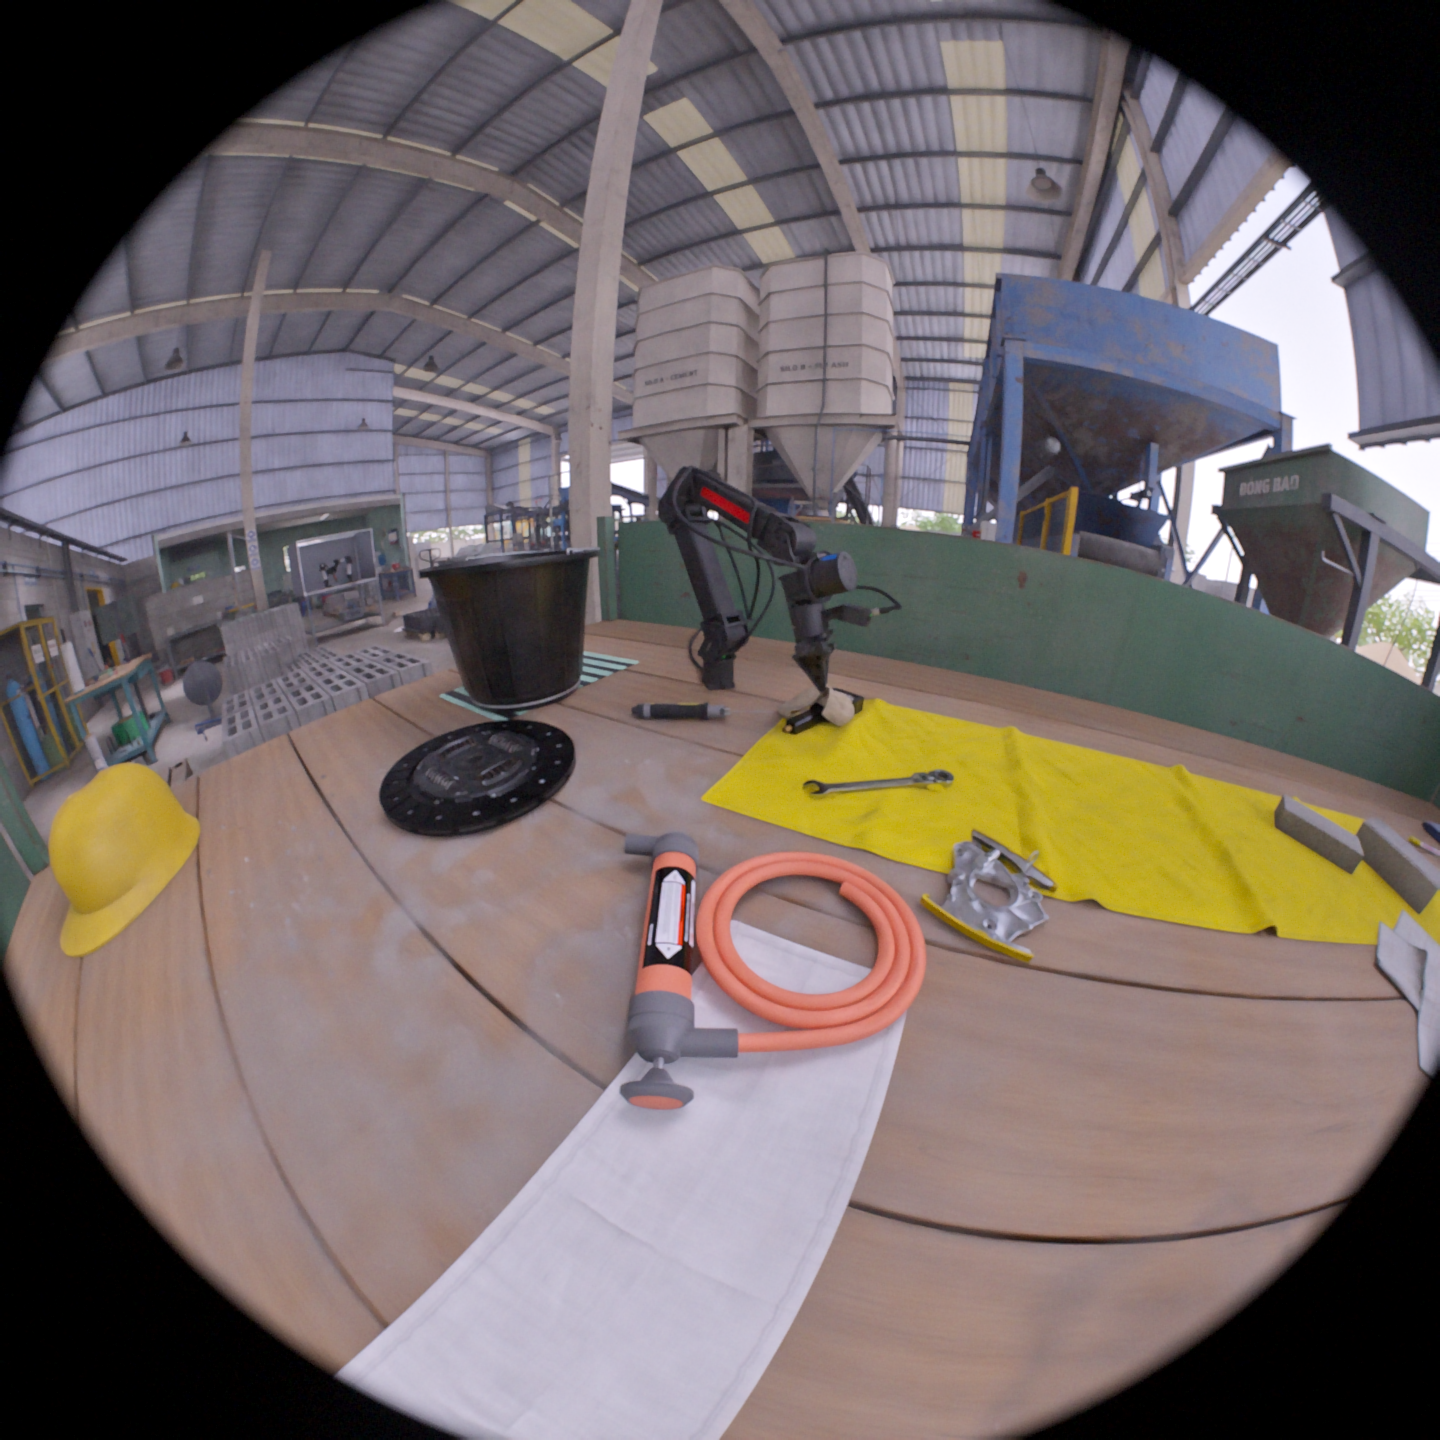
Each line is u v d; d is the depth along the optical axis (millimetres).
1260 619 545
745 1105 188
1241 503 1017
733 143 3331
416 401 12364
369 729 604
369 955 239
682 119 2714
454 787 438
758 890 368
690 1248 106
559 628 666
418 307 6727
